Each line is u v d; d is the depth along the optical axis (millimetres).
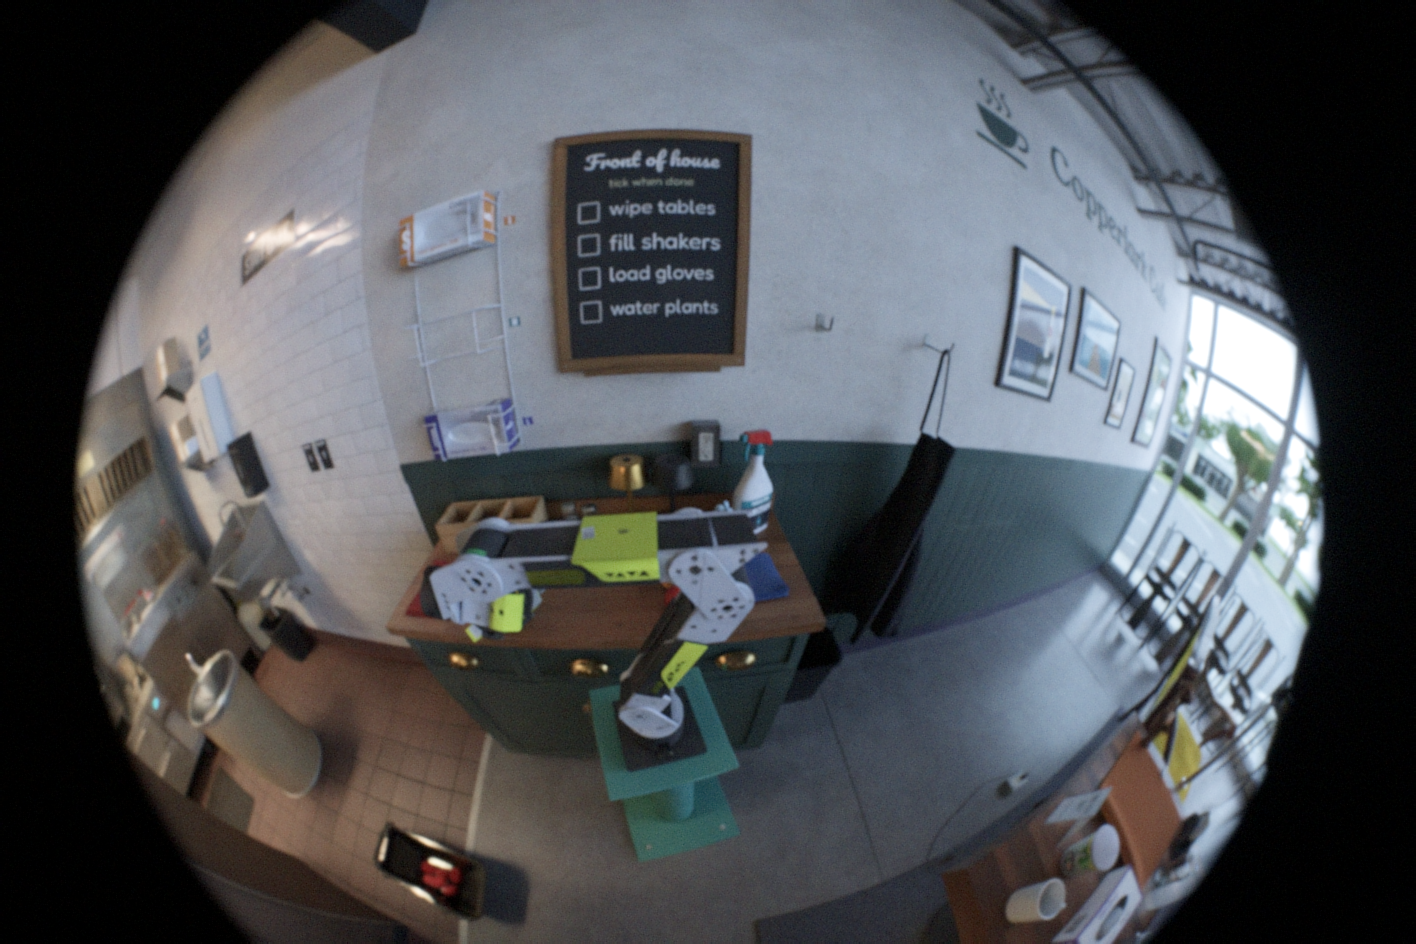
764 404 884
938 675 1414
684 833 900
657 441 910
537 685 757
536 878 683
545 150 468
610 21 242
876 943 440
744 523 335
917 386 883
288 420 646
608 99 410
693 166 535
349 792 681
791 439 945
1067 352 810
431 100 276
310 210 316
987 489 1132
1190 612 717
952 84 303
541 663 717
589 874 737
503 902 564
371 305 570
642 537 313
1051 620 1567
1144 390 899
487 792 933
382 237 476
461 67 235
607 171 521
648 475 874
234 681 404
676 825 926
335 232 405
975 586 1487
